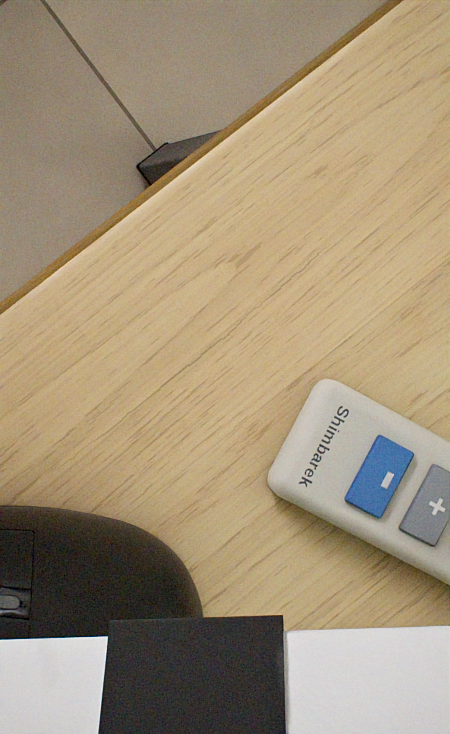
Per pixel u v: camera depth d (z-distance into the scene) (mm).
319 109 667
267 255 669
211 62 1400
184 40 1394
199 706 116
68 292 655
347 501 663
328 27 1416
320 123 668
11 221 1381
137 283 660
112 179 1394
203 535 675
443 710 116
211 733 114
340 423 662
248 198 665
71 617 617
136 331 662
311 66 667
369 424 664
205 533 675
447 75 676
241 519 677
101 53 1382
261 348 672
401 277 680
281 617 123
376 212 676
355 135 671
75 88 1381
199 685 118
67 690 119
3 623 612
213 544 676
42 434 659
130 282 660
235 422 673
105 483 665
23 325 653
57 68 1377
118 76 1387
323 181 671
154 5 1387
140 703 117
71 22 1375
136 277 660
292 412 677
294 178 668
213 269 665
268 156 665
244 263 668
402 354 684
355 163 672
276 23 1407
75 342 658
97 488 665
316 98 667
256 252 668
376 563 690
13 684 120
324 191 671
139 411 665
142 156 1397
